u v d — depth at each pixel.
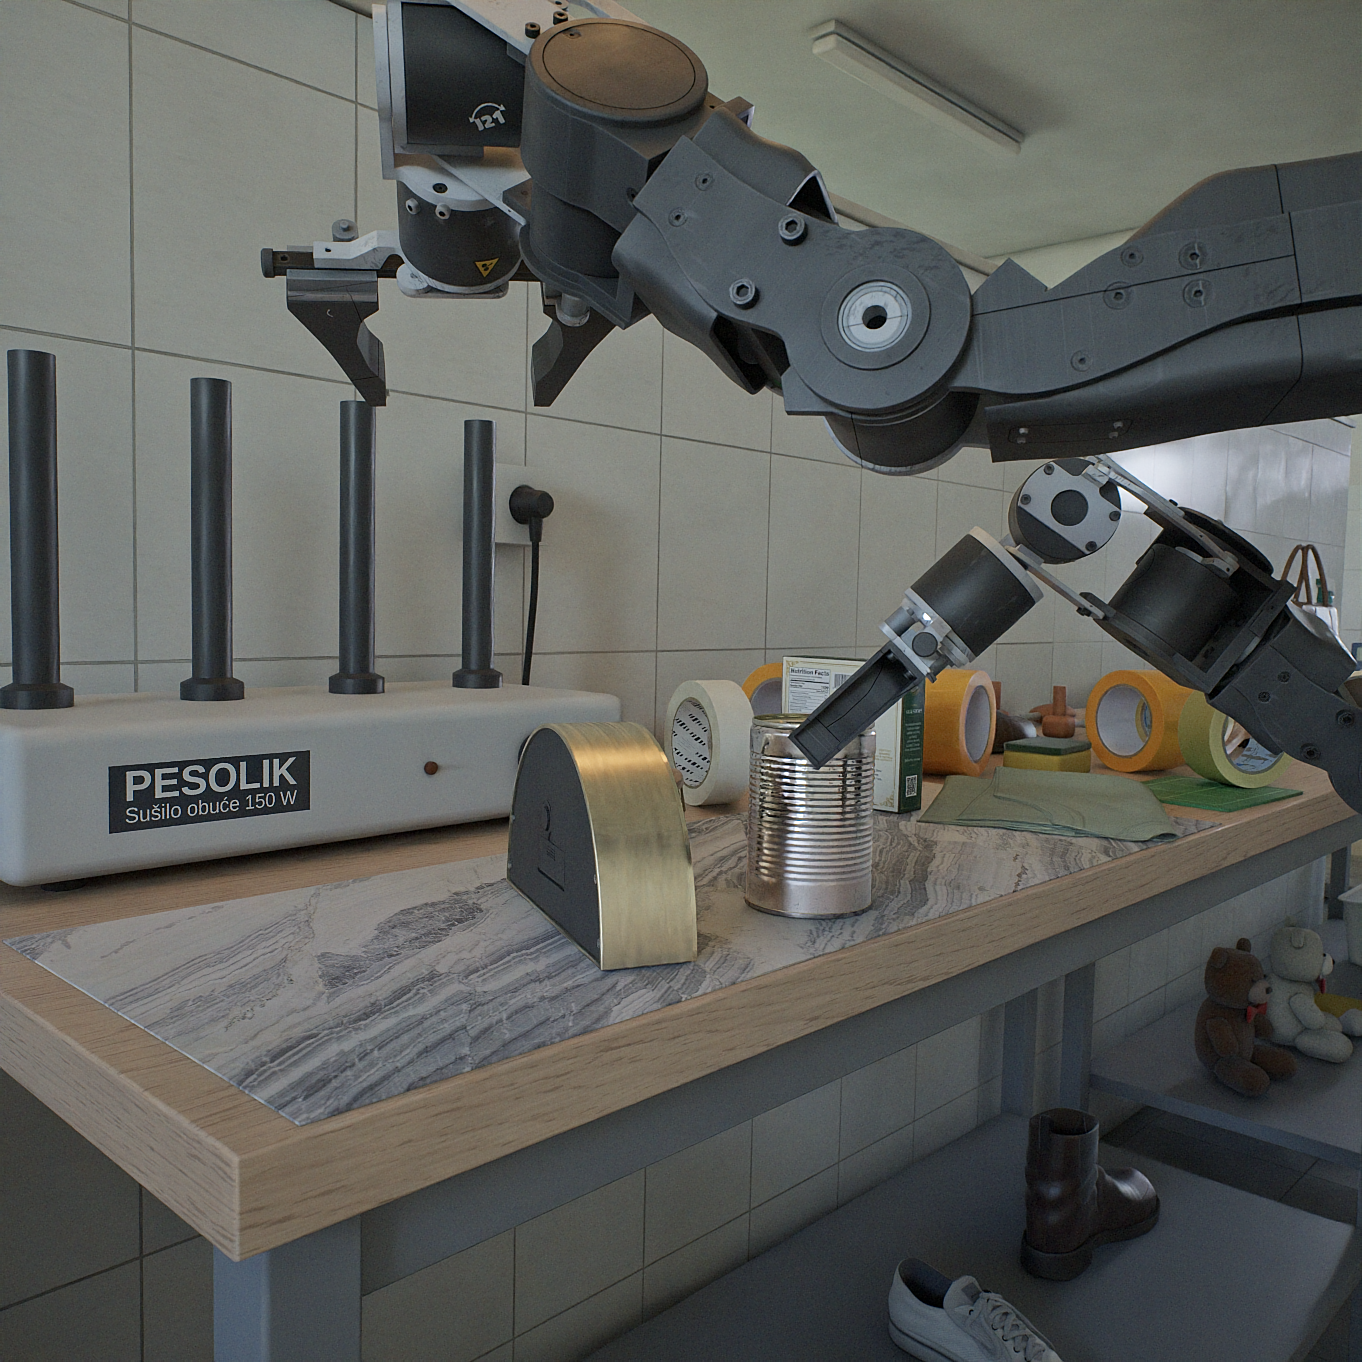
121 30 0.938
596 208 0.429
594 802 0.597
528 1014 0.518
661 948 0.588
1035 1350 1.267
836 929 0.664
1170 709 1.300
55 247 0.914
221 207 1.004
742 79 4.101
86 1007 0.517
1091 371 0.363
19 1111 0.935
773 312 0.385
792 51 3.884
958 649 0.668
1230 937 2.904
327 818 0.815
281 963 0.581
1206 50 3.812
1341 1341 1.766
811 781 0.678
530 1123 0.474
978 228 5.657
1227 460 2.689
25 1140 0.939
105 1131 0.457
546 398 0.650
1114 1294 1.485
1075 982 2.163
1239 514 2.765
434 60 0.449
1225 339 0.358
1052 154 4.714
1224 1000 2.143
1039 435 0.393
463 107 0.461
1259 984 2.131
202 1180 0.401
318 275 0.555
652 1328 1.394
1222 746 1.205
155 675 0.989
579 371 1.299
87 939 0.613
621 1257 1.435
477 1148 0.455
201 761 0.748
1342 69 3.923
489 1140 0.459
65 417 0.927
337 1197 0.412
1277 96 4.139
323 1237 0.432
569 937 0.625
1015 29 3.702
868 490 1.700
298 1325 0.427
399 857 0.826
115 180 0.942
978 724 1.309
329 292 0.562
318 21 1.056
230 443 0.873
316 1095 0.430
